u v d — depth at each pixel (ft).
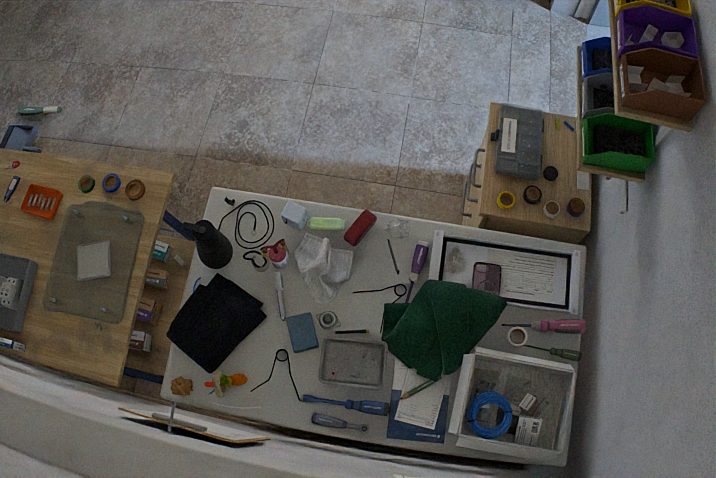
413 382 4.730
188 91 8.575
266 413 4.684
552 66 8.680
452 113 8.385
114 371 4.600
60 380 5.333
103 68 8.784
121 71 8.748
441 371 4.718
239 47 8.837
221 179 8.064
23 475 0.926
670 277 3.610
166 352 6.150
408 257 5.130
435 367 4.729
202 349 4.759
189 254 6.529
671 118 3.441
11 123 8.487
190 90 8.580
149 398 6.736
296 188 8.005
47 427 1.163
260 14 9.061
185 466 1.143
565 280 5.038
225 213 5.283
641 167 4.157
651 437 3.391
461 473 4.307
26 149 8.114
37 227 5.047
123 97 8.573
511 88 8.534
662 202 3.925
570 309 4.894
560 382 4.728
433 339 4.792
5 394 1.186
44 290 4.837
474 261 5.107
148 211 5.087
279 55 8.766
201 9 9.137
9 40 9.118
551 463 4.513
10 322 4.721
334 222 5.194
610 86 4.417
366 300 5.005
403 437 4.585
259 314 4.901
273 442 4.292
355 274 5.083
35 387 3.293
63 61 8.875
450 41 8.831
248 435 3.586
